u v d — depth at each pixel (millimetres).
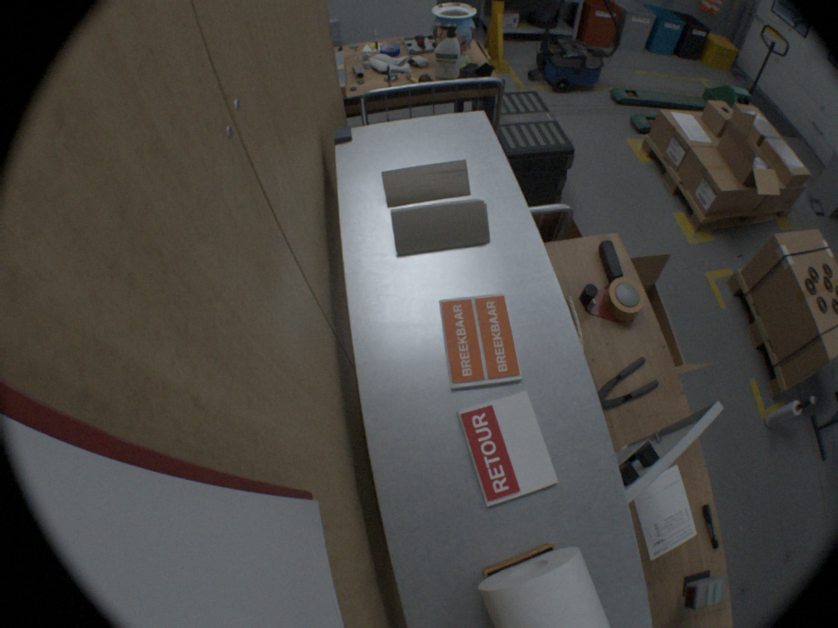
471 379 461
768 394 1842
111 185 97
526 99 2155
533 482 409
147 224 122
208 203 183
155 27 112
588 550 375
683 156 2280
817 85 2595
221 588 91
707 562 745
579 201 2437
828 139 2751
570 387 464
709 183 2104
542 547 364
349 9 2638
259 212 274
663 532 800
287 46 412
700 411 612
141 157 117
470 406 455
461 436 439
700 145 2202
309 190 498
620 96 2921
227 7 198
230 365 185
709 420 545
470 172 617
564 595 271
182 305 145
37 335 59
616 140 2743
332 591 193
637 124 2767
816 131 2902
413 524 394
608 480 412
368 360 479
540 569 303
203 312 165
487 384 465
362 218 574
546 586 275
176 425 121
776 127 3162
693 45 3424
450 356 473
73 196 77
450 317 495
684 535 790
